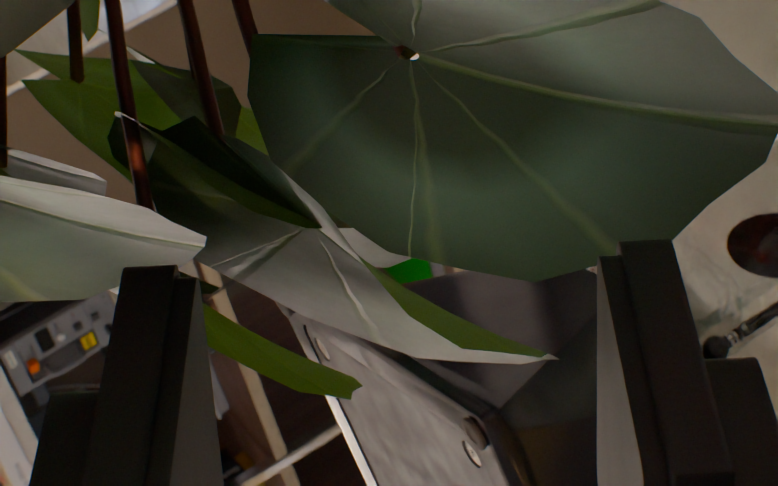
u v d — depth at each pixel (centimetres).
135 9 485.8
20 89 329.6
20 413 303.8
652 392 17.2
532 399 35.4
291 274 31.3
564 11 20.5
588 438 35.8
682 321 18.0
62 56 37.2
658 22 20.4
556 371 36.1
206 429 19.6
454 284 40.2
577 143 22.6
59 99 33.2
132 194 302.1
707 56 20.8
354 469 397.7
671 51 20.8
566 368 36.2
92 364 365.6
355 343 38.1
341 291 31.0
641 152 22.4
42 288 25.5
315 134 24.1
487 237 24.2
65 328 302.6
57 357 304.7
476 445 34.2
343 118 23.8
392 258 32.9
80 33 34.0
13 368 300.9
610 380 18.8
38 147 316.3
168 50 328.5
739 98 21.5
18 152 29.9
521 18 20.8
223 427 366.0
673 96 21.6
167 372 18.0
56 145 315.7
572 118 22.3
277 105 24.1
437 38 21.9
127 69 29.9
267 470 338.9
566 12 20.5
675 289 18.5
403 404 37.6
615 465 18.8
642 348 17.8
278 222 29.9
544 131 22.6
